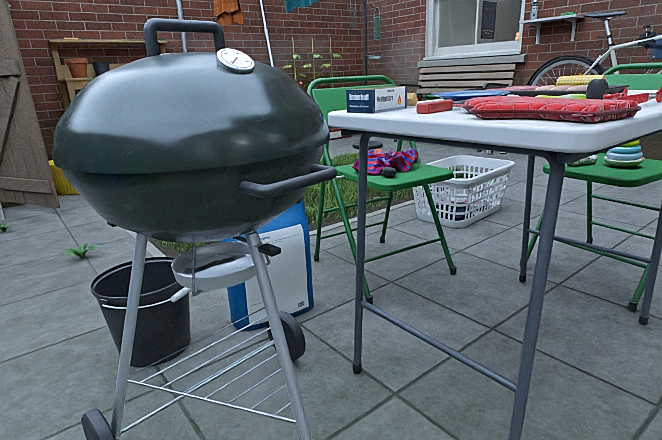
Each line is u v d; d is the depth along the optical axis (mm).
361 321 1165
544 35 4015
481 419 1036
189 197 620
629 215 2338
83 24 3889
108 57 4069
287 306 1483
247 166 626
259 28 4932
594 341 1304
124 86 614
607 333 1339
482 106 730
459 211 2320
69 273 1946
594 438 969
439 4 4936
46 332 1489
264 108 638
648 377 1147
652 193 2697
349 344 1345
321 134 732
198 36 4534
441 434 999
